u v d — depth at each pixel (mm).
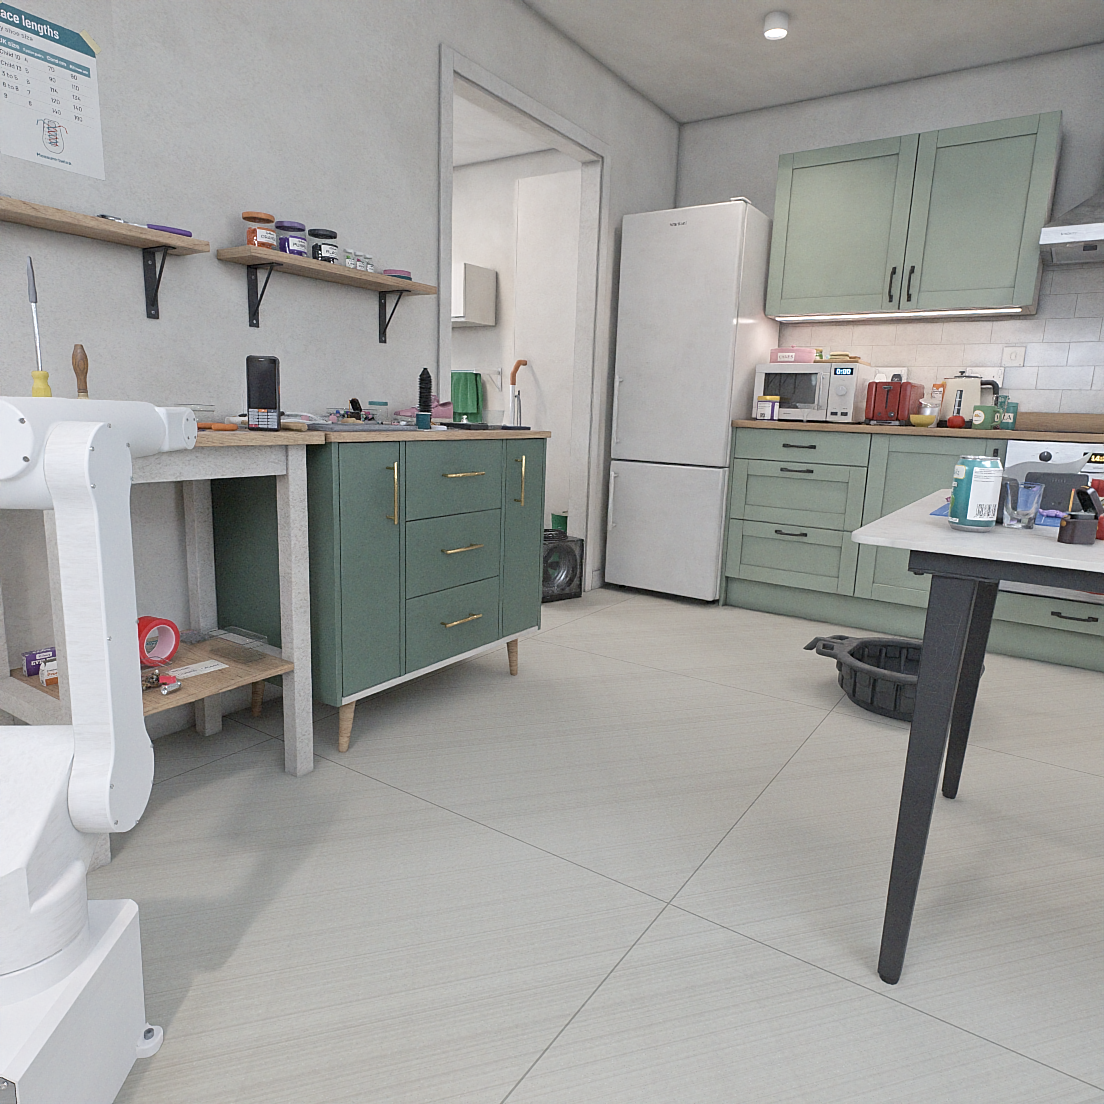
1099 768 2110
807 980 1275
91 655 951
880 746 2193
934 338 3567
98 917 1041
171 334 1975
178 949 1295
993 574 1086
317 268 2141
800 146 3790
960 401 3216
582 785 1900
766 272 3673
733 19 3007
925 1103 1058
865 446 3253
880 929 1409
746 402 3681
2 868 870
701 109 3898
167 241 1809
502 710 2348
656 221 3548
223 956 1282
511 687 2543
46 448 894
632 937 1361
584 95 3347
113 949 1005
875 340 3708
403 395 2680
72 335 1785
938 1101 1062
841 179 3414
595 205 3560
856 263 3425
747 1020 1187
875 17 2960
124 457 985
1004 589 3016
